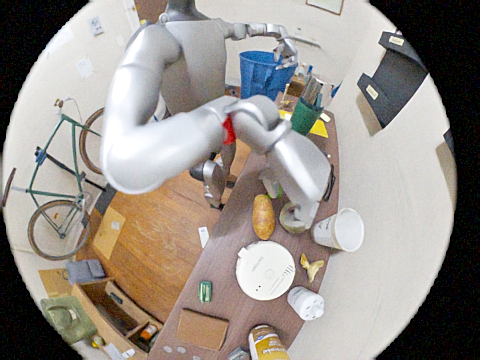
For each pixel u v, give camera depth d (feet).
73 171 2.443
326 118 1.526
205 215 3.580
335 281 0.728
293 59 1.193
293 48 1.099
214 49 0.610
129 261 2.942
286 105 1.640
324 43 2.868
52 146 1.678
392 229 0.441
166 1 1.884
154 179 0.354
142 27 0.273
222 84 0.976
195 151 0.409
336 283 0.705
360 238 0.575
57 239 2.126
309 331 0.582
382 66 0.537
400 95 0.409
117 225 3.340
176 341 0.552
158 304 2.462
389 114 0.554
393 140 0.564
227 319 0.668
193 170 1.580
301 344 0.526
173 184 4.003
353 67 1.202
